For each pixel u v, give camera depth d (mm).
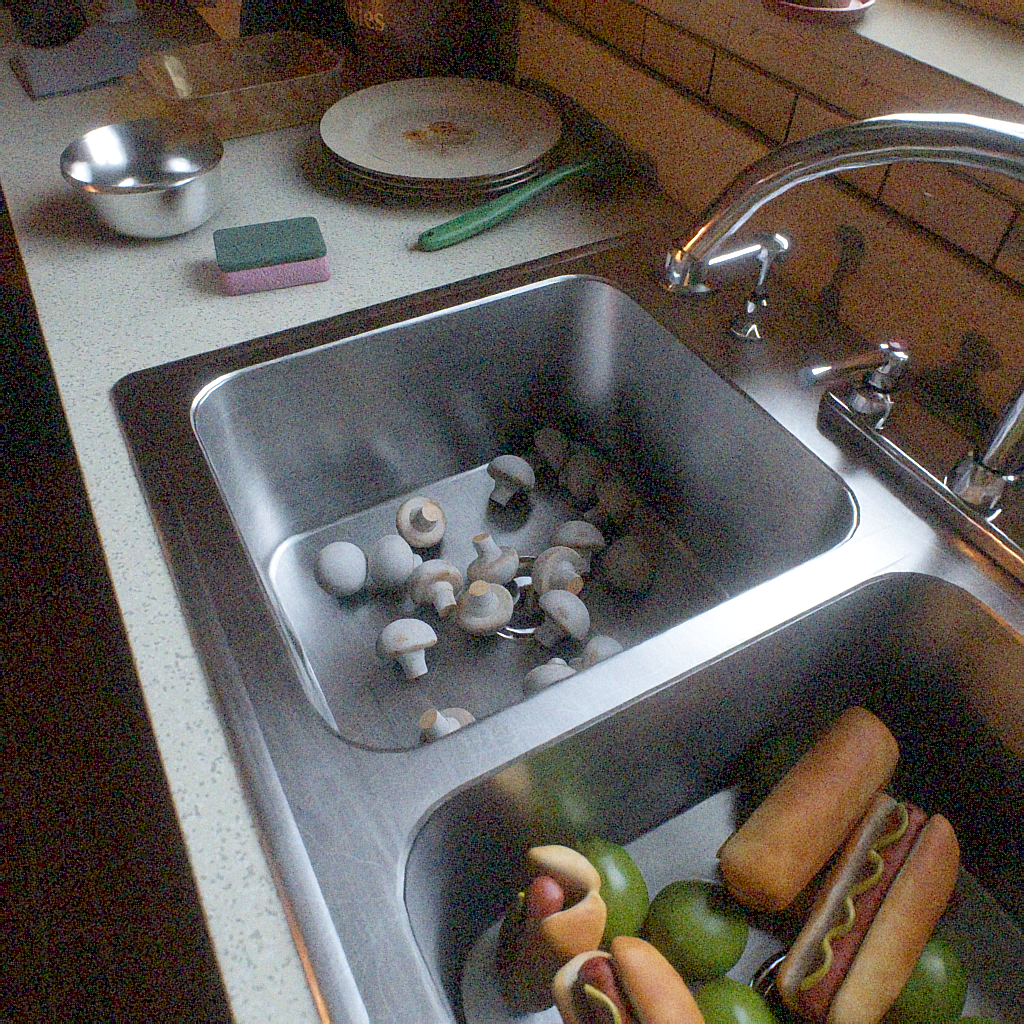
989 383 616
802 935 504
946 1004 489
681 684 485
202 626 497
